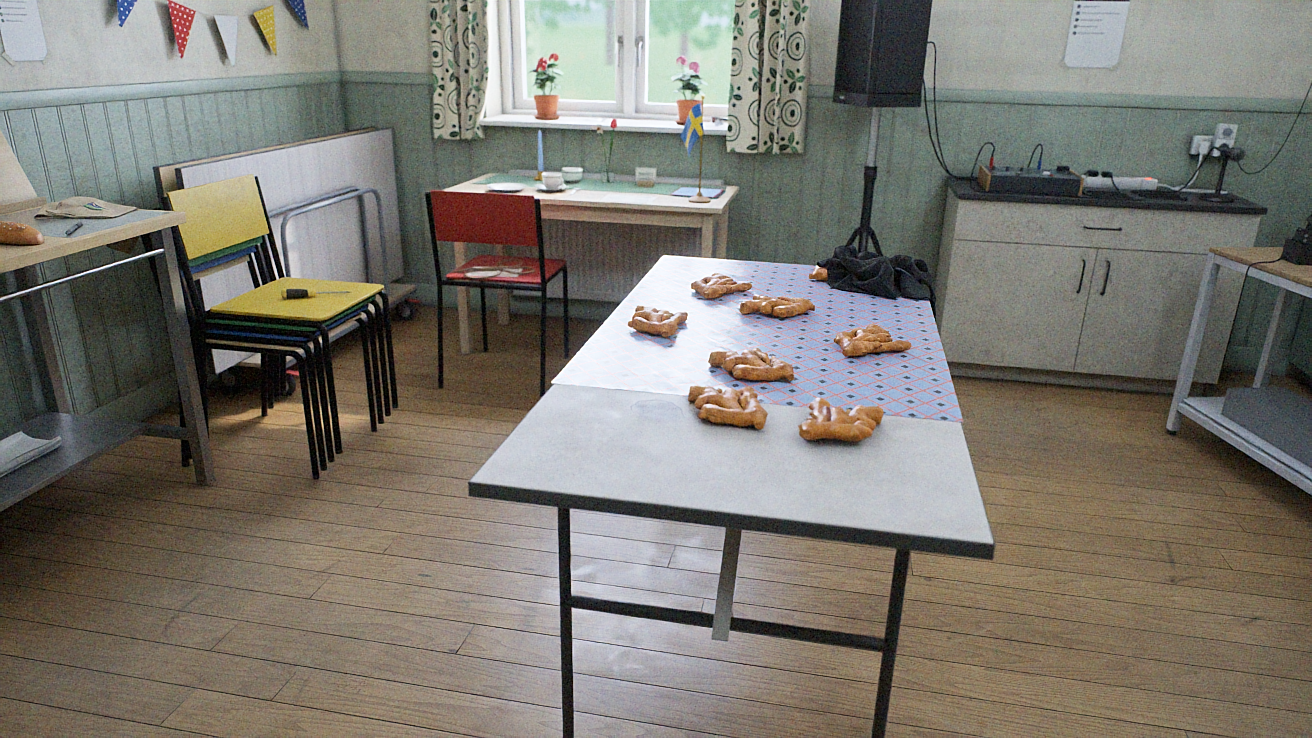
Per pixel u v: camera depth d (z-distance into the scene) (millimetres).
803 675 2045
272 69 3859
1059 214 3516
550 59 4153
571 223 4304
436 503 2754
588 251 4330
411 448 3112
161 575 2367
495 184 3843
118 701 1924
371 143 4221
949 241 3754
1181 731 1901
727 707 1943
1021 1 3676
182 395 2728
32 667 2020
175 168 3025
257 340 2746
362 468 2964
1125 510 2796
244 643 2113
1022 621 2251
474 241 3436
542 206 3718
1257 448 2924
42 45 2752
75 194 2922
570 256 4362
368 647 2108
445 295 4668
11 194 2566
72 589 2301
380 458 3035
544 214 3729
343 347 4081
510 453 1417
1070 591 2378
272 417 3336
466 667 2048
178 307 2633
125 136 3102
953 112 3872
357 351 4034
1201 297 3155
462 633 2164
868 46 3493
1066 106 3775
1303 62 3550
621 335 1978
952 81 3833
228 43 3531
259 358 3463
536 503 1315
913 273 2388
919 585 2391
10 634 2127
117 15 3025
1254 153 3694
